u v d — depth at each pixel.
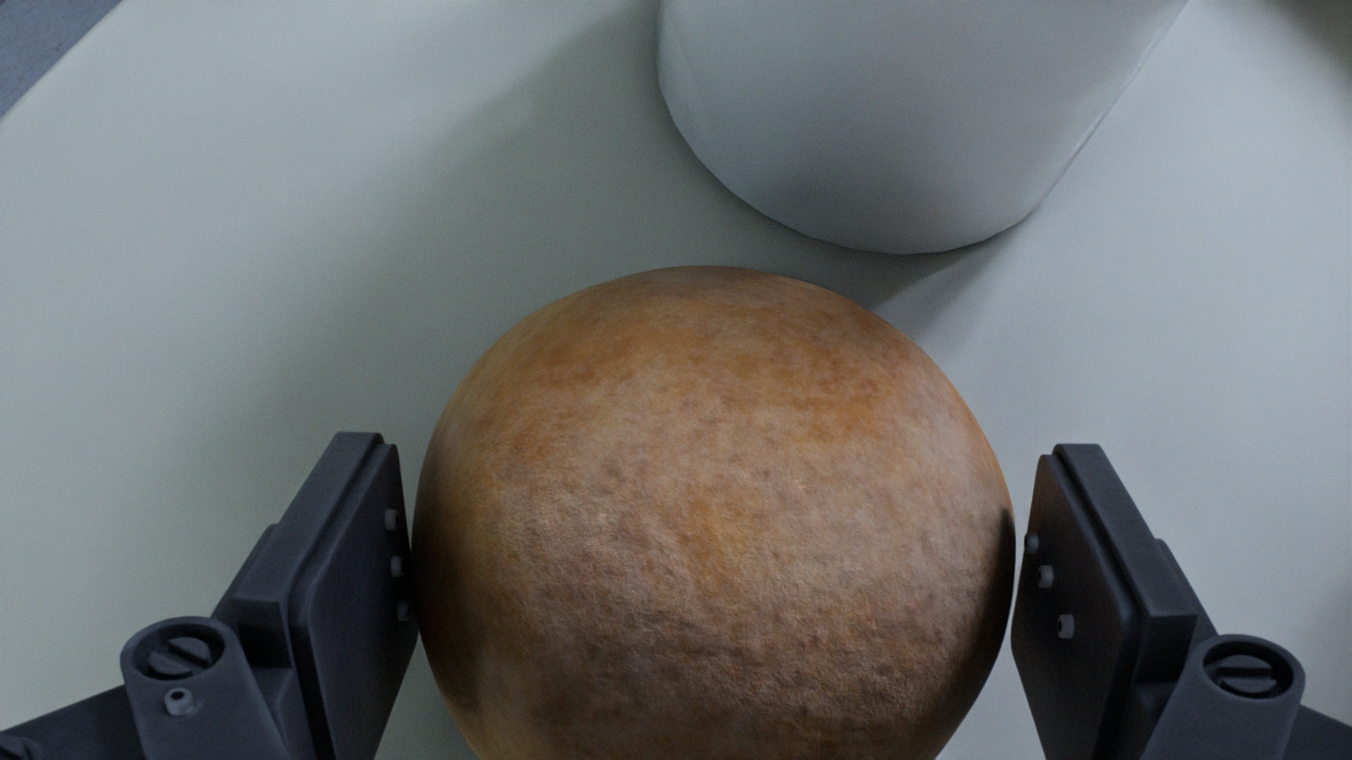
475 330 0.186
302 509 0.124
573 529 0.124
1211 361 0.197
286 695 0.109
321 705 0.114
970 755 0.168
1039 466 0.141
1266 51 0.227
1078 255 0.202
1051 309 0.197
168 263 0.185
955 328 0.194
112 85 0.197
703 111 0.184
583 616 0.122
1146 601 0.108
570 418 0.131
